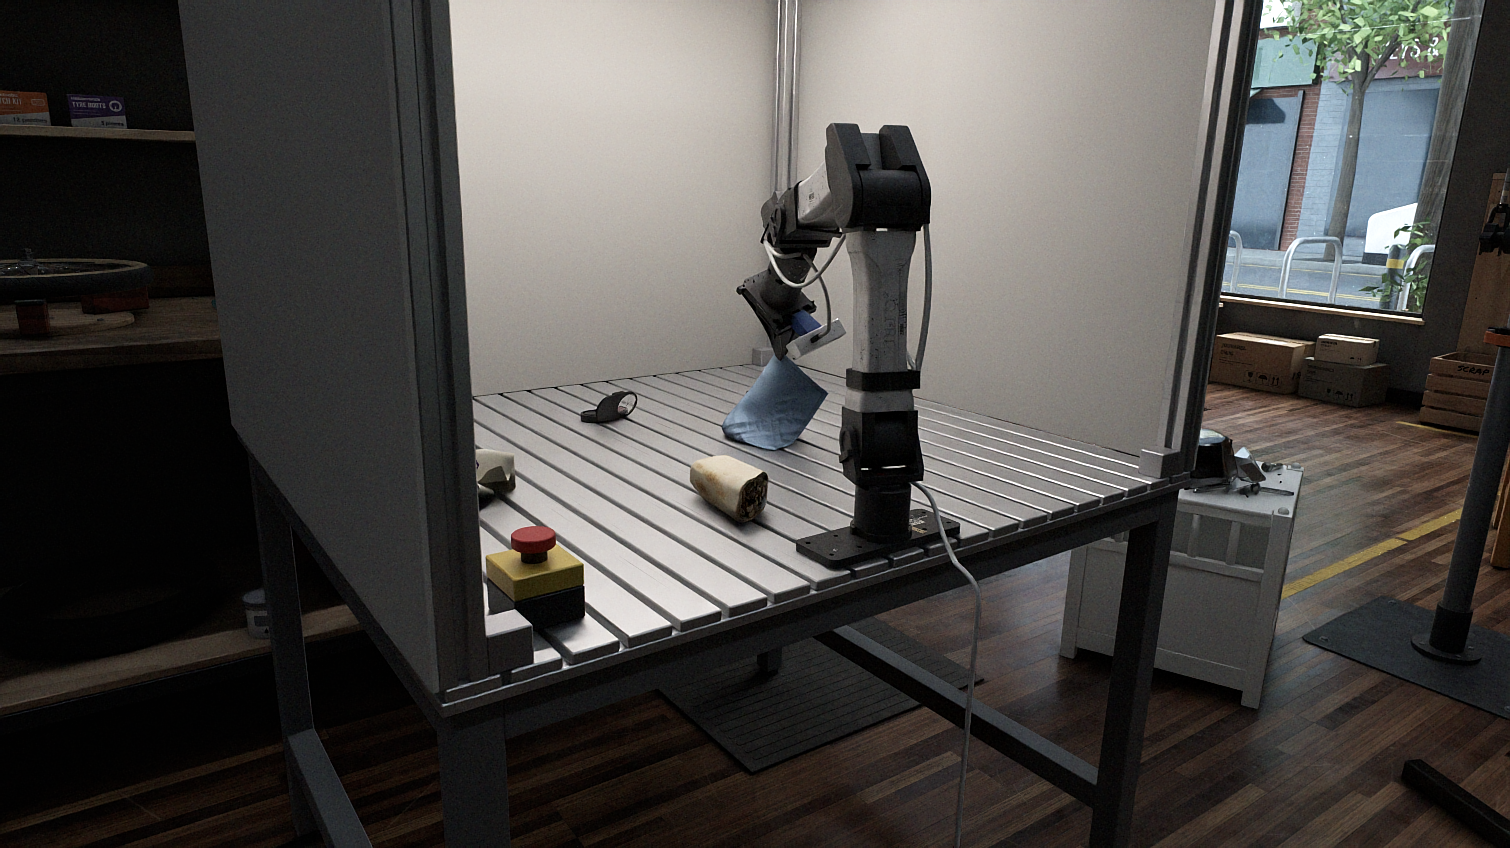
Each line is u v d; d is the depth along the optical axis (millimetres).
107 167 2067
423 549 714
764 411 1476
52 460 2128
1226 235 1287
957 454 1431
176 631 1900
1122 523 1312
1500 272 4872
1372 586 2866
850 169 999
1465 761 1995
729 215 1970
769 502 1209
